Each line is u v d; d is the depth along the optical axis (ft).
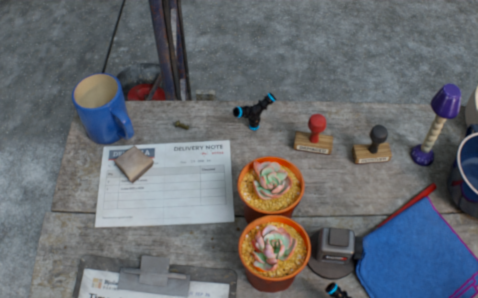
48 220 2.282
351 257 2.052
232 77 6.352
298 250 1.948
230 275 2.118
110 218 2.287
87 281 2.084
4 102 6.155
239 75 6.373
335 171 2.453
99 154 2.520
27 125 5.906
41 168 5.511
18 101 6.159
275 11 7.187
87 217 2.296
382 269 2.097
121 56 6.623
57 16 7.239
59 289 2.069
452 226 2.251
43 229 2.251
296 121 2.646
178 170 2.451
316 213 2.312
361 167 2.466
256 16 7.112
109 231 2.253
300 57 6.580
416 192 2.373
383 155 2.427
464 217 2.279
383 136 2.291
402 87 6.265
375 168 2.462
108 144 2.559
